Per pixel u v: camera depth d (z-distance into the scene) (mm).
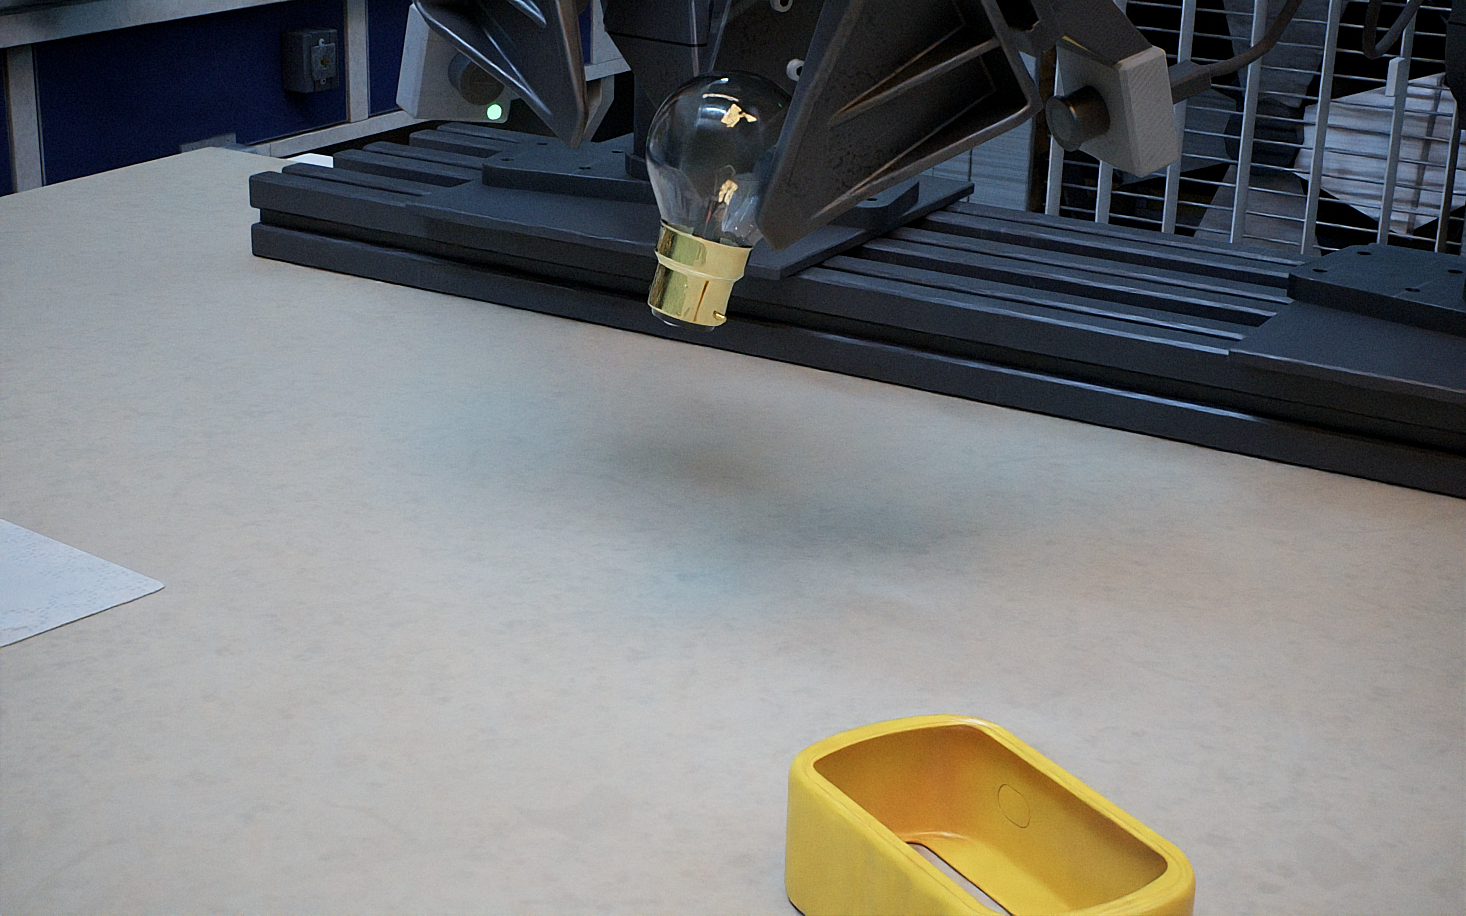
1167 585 737
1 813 574
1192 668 677
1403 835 583
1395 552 770
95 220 1154
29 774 594
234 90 1703
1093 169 2220
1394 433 834
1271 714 649
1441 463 821
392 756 609
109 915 530
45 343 953
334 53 1753
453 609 703
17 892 538
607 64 2130
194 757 605
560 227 978
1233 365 851
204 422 863
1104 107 648
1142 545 770
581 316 1002
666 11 670
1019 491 816
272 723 626
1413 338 853
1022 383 899
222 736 617
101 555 736
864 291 925
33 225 1140
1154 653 686
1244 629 705
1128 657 683
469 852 562
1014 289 926
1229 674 674
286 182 1072
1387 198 1927
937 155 590
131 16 1573
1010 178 2094
